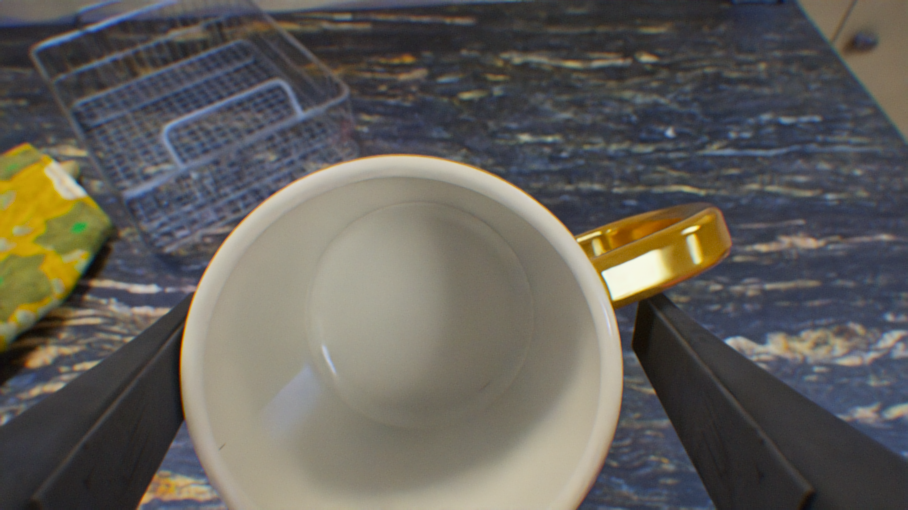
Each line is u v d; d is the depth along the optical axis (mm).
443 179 106
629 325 476
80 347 478
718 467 94
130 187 590
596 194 566
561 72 687
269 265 132
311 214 126
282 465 130
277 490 121
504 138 619
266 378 145
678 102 647
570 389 131
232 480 110
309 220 131
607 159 595
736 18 745
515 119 637
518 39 731
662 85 666
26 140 639
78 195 554
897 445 411
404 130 631
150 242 545
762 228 534
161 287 513
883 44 1082
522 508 119
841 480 73
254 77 698
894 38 1073
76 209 546
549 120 635
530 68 693
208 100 673
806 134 609
